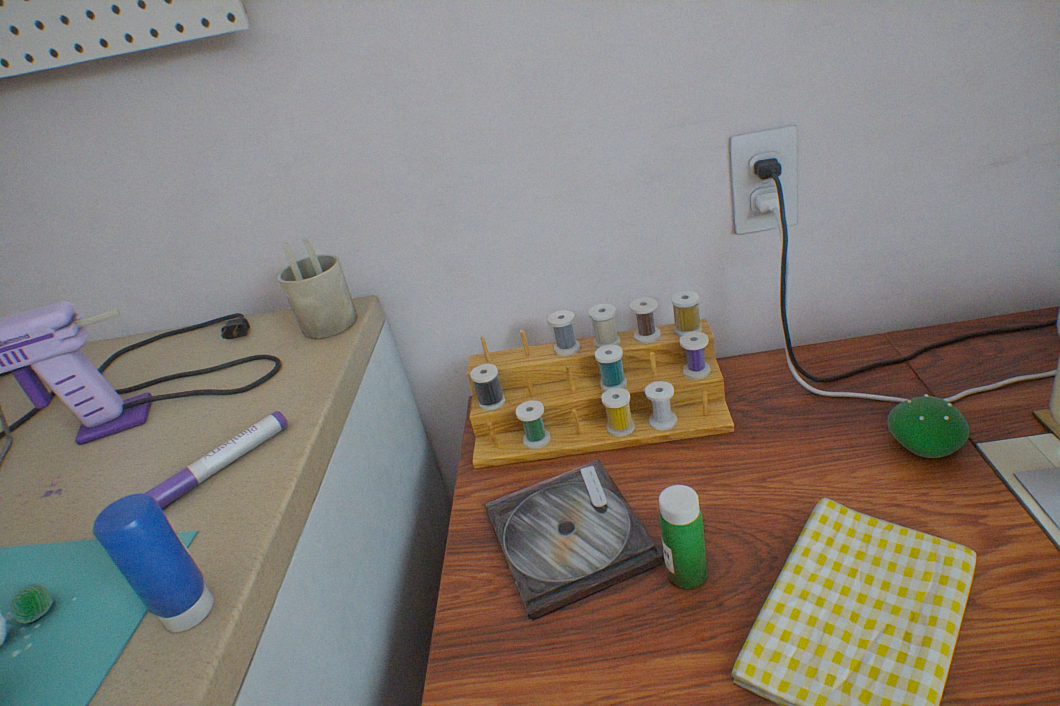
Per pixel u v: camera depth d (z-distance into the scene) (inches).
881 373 30.48
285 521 20.38
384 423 30.09
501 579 24.58
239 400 26.01
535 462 29.53
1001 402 27.64
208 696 15.73
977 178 30.08
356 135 28.95
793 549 22.75
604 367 29.60
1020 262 32.11
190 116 28.51
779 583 21.76
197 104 28.27
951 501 23.99
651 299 30.55
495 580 24.59
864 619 20.50
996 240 31.55
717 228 31.15
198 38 25.67
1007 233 31.38
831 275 32.37
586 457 29.23
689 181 30.05
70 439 25.77
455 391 35.51
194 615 17.07
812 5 26.59
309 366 27.27
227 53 27.31
